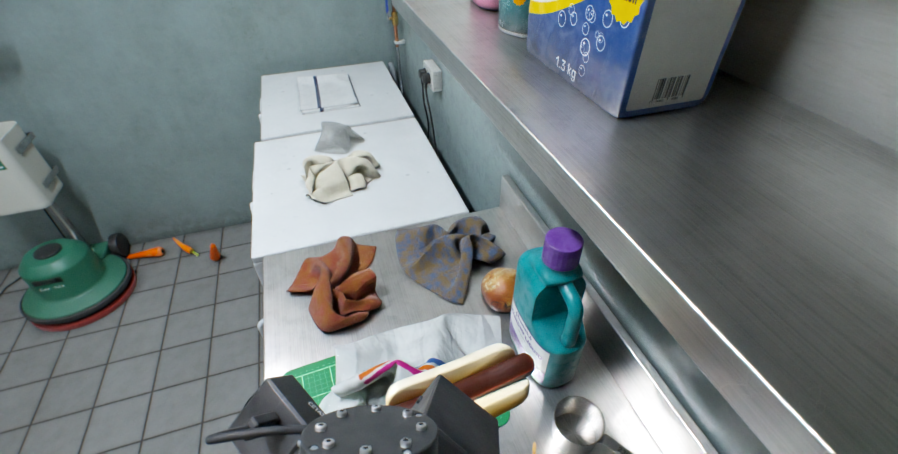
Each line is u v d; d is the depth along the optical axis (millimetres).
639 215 280
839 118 373
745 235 266
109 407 1666
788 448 189
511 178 1100
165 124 2021
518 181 1062
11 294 2091
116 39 1762
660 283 245
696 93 389
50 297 1899
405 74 2075
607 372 797
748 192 299
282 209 1206
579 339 710
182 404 1673
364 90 1804
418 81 1847
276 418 239
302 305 914
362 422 194
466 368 412
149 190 2192
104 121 1934
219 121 2090
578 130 365
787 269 244
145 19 1751
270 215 1186
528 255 723
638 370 705
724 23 350
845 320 218
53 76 1774
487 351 421
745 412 207
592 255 807
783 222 275
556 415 721
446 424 251
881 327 215
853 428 178
